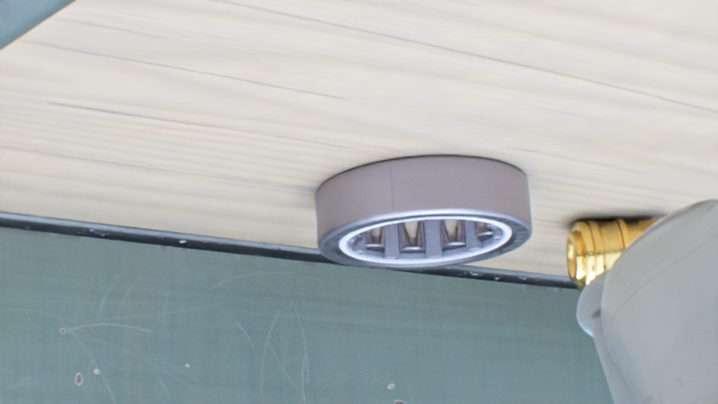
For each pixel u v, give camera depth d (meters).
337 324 0.536
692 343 0.071
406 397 0.544
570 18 0.345
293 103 0.390
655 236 0.079
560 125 0.420
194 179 0.449
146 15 0.329
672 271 0.075
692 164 0.464
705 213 0.077
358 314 0.543
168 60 0.356
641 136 0.433
